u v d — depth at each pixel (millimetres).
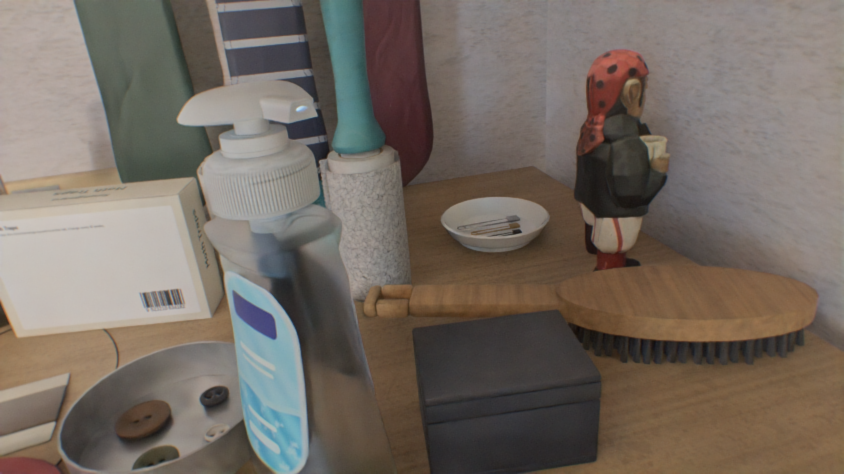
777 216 356
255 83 165
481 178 605
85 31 442
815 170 325
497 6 588
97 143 537
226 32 468
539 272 397
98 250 347
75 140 531
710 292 298
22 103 508
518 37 607
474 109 624
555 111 626
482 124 634
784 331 280
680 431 249
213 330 358
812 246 335
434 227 488
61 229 340
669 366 291
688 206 437
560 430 227
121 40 452
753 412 257
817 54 311
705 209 419
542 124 653
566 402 222
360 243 355
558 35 590
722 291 298
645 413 261
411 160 557
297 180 166
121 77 461
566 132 610
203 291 364
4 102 504
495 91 623
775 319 276
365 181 337
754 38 350
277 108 148
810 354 292
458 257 430
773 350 290
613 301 297
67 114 521
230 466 242
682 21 409
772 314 275
